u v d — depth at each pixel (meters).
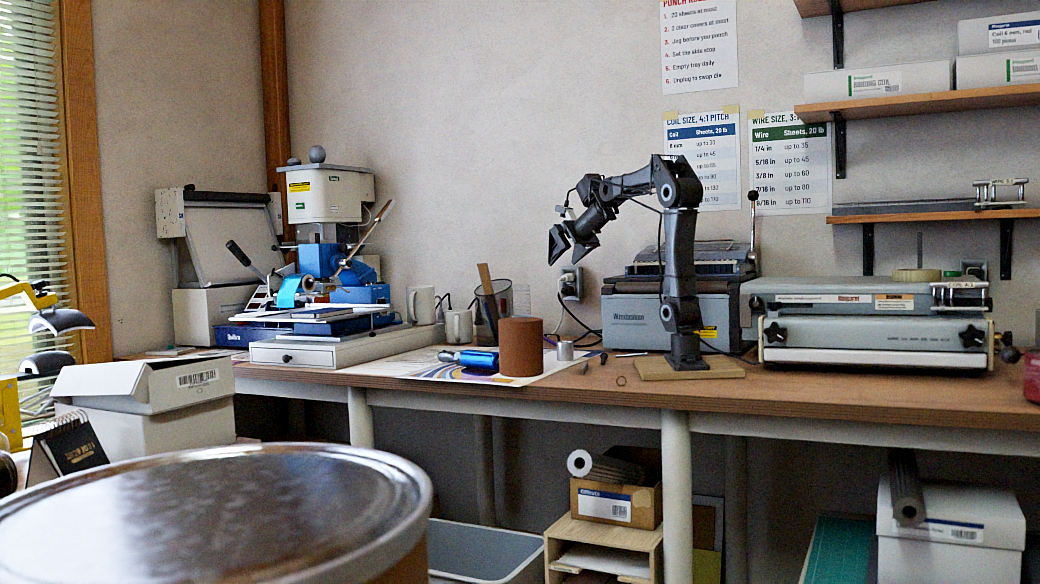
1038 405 1.207
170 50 2.414
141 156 2.324
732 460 2.037
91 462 1.450
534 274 2.387
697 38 2.093
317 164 2.350
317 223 2.412
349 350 1.905
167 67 2.405
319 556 0.770
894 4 1.845
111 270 2.234
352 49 2.641
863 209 1.828
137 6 2.302
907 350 1.624
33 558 0.769
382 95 2.597
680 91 2.128
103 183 2.209
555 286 2.357
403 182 2.586
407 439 2.668
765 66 2.018
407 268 2.607
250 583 0.719
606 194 1.868
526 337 1.642
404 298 2.623
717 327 1.839
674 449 1.487
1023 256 1.778
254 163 2.745
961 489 1.401
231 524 0.861
